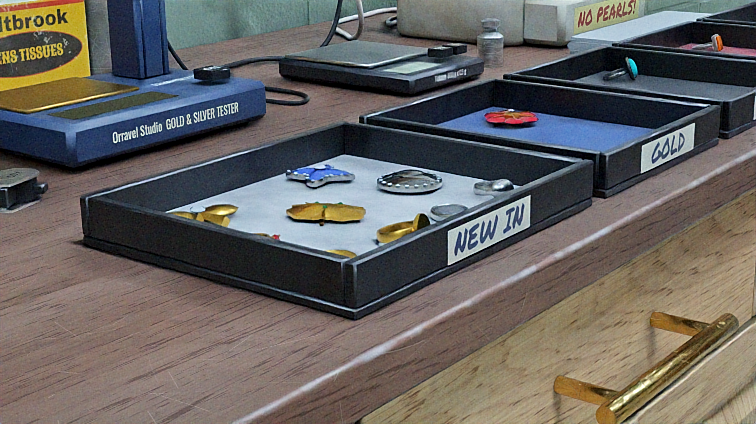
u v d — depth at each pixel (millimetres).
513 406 601
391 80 932
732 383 845
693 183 696
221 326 500
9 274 563
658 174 713
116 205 580
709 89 917
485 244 573
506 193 589
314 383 448
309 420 448
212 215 606
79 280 554
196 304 524
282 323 502
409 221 590
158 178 627
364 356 471
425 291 535
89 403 433
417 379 500
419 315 508
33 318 511
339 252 558
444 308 516
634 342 702
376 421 509
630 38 1027
